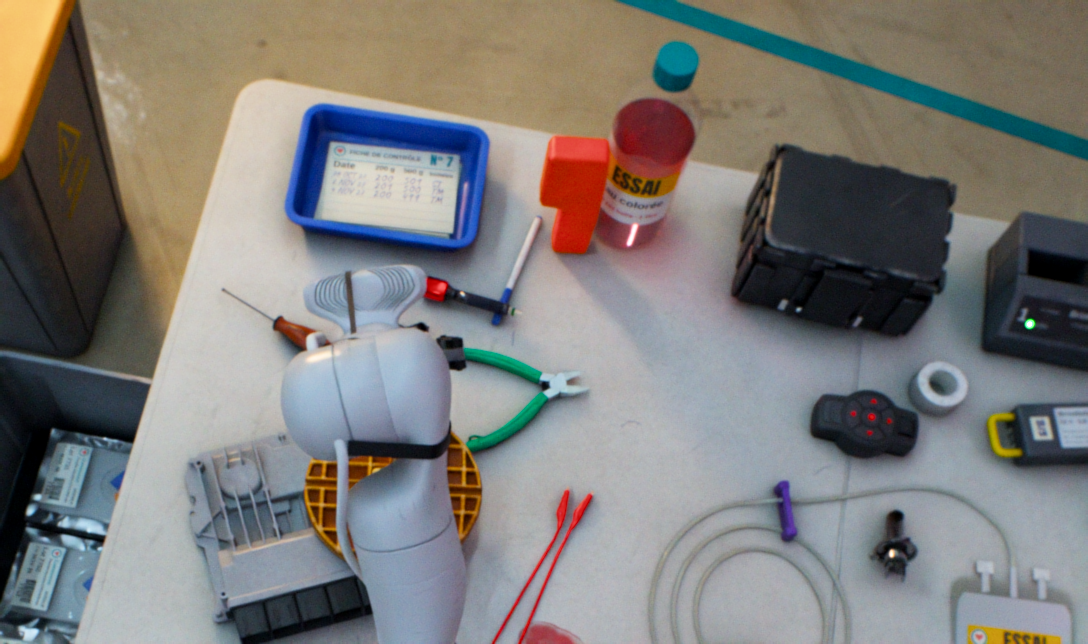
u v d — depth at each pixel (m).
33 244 1.696
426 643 0.773
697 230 1.300
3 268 1.748
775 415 1.238
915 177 1.207
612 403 1.232
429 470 0.704
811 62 2.299
